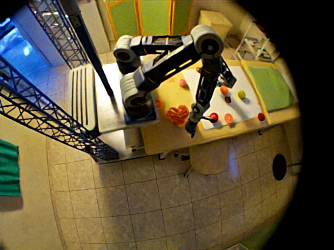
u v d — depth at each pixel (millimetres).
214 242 1292
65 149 1753
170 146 942
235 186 1423
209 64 423
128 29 1652
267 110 888
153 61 513
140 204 1518
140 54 678
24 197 1111
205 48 365
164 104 1009
